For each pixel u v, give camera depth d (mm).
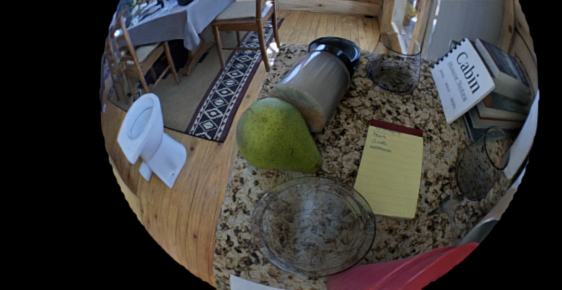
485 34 414
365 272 67
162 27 1141
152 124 800
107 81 1745
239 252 153
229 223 179
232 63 1912
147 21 1080
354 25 2531
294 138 202
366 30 2452
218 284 94
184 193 984
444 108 303
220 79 1746
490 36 409
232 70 1836
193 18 1171
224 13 1564
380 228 184
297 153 204
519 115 225
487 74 240
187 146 1246
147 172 826
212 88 1663
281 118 198
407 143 257
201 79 1744
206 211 934
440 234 162
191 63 1804
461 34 539
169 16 1077
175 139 1271
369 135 266
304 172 222
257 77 1782
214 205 976
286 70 366
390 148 252
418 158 239
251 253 156
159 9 1233
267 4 1762
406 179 220
